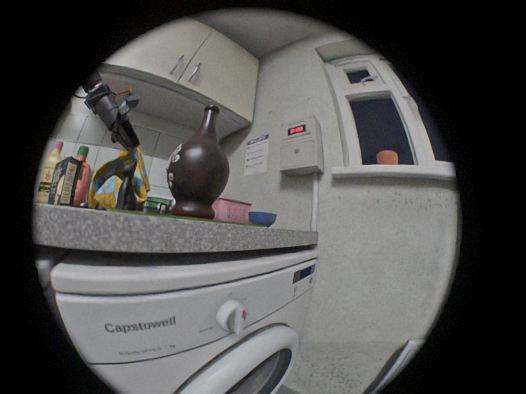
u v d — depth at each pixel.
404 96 0.275
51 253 0.077
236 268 0.219
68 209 0.079
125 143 0.275
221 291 0.197
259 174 0.719
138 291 0.123
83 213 0.093
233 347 0.235
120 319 0.102
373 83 0.398
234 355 0.200
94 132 0.408
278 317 0.324
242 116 0.685
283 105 0.636
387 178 0.336
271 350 0.232
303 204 0.554
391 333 0.251
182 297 0.157
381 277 0.331
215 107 0.261
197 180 0.222
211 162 0.225
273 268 0.284
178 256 0.233
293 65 0.582
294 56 0.570
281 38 0.556
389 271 0.315
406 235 0.287
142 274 0.131
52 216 0.064
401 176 0.290
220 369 0.173
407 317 0.228
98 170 0.221
